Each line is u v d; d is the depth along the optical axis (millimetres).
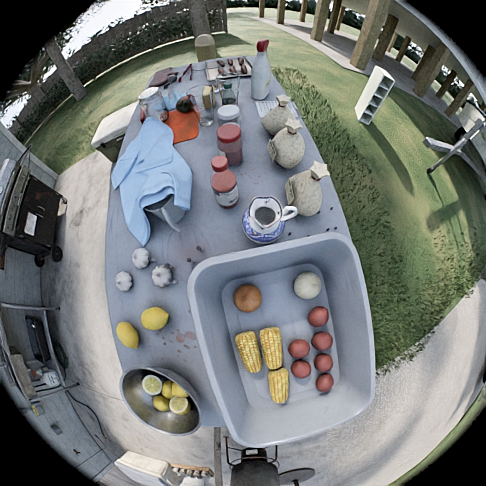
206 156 526
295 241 327
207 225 470
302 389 360
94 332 1021
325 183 506
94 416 722
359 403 254
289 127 373
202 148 535
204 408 346
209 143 540
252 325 406
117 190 501
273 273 436
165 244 457
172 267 426
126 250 452
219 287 413
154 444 735
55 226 1173
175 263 445
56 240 1211
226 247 457
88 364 927
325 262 410
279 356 355
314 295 381
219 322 370
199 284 320
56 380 568
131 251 451
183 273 439
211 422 332
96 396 830
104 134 1034
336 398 313
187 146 538
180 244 457
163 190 373
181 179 398
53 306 1032
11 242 537
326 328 404
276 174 509
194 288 307
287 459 736
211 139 545
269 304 419
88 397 803
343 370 355
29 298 806
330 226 472
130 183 500
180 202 376
